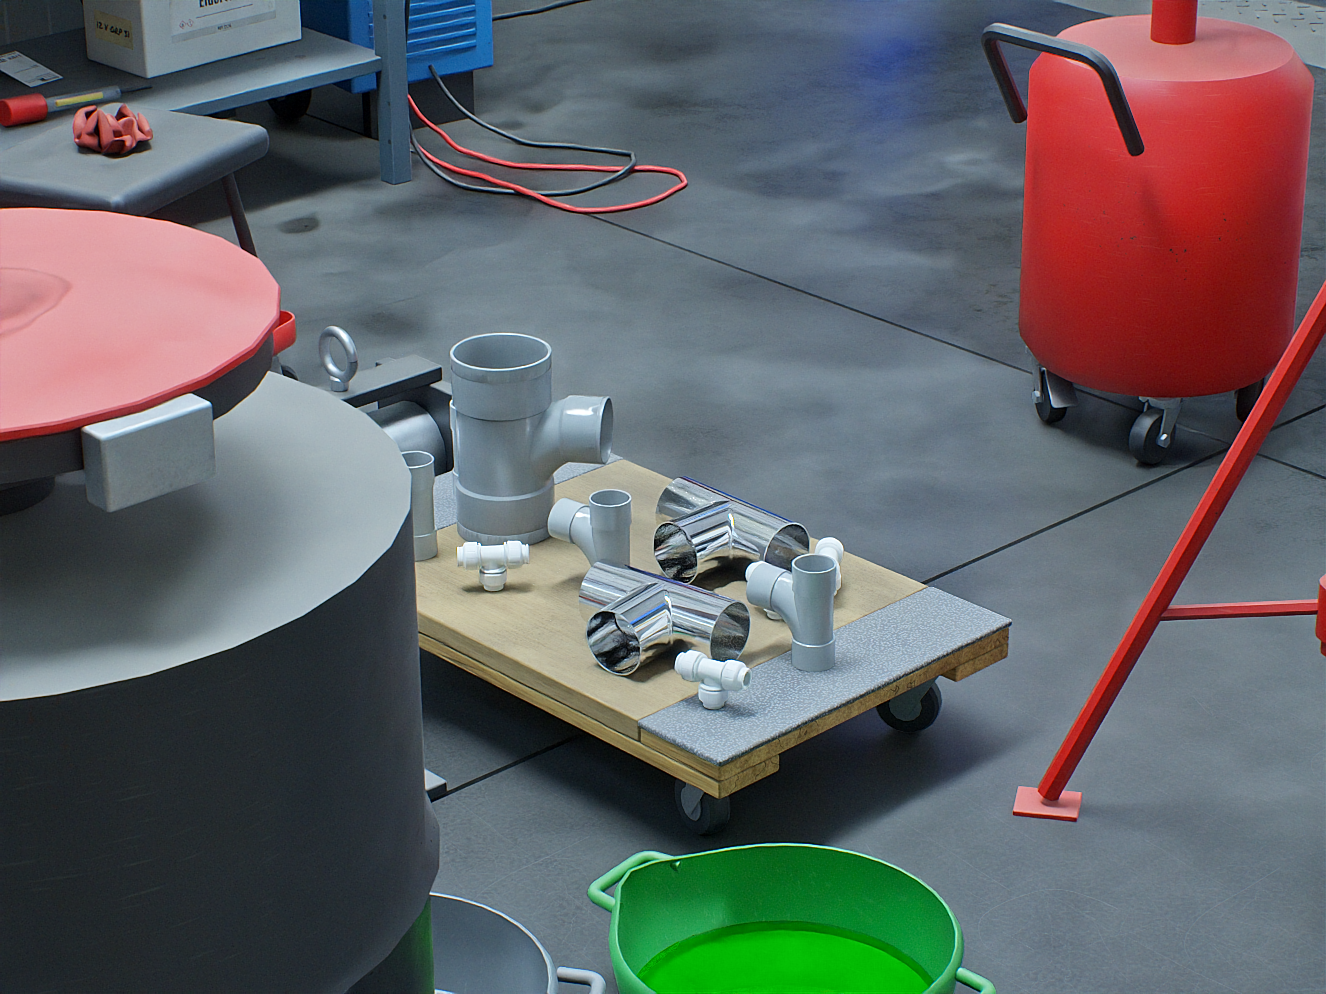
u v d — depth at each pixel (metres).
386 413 3.999
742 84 5.873
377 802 2.026
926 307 4.784
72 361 1.917
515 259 4.998
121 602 1.908
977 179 5.346
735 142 5.548
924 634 3.442
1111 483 4.172
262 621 1.892
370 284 4.899
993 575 3.916
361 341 4.674
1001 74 4.081
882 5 6.374
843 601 3.519
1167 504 4.108
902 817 3.368
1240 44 4.149
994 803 3.394
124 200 4.047
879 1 6.403
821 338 4.669
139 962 1.903
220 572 1.948
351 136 5.600
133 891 1.882
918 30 6.202
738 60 6.020
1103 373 4.181
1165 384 4.165
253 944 1.948
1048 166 4.145
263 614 1.900
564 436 3.599
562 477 3.843
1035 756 3.489
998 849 3.305
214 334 1.957
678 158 5.467
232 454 2.113
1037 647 3.734
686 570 3.588
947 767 3.468
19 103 4.901
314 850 1.967
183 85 5.122
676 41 6.145
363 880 2.025
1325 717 3.566
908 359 4.588
